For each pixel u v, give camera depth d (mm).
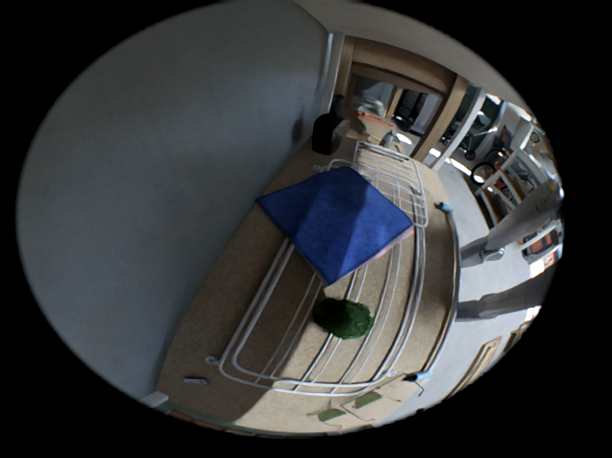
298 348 182
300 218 307
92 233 66
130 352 70
